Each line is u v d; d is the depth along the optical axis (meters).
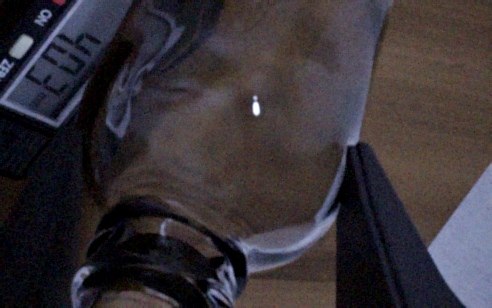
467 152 0.335
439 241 0.475
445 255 0.467
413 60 0.292
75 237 0.121
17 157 0.239
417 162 0.327
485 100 0.319
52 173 0.112
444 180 0.341
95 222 0.286
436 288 0.100
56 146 0.116
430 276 0.102
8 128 0.232
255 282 0.332
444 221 0.359
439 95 0.308
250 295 0.325
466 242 0.487
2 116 0.229
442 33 0.289
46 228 0.104
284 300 0.332
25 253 0.100
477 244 0.490
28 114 0.231
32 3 0.212
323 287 0.348
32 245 0.101
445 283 0.101
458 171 0.340
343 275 0.123
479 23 0.292
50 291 0.104
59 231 0.106
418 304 0.098
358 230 0.114
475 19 0.290
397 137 0.314
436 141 0.324
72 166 0.114
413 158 0.325
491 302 0.453
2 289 0.095
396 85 0.297
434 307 0.098
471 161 0.339
